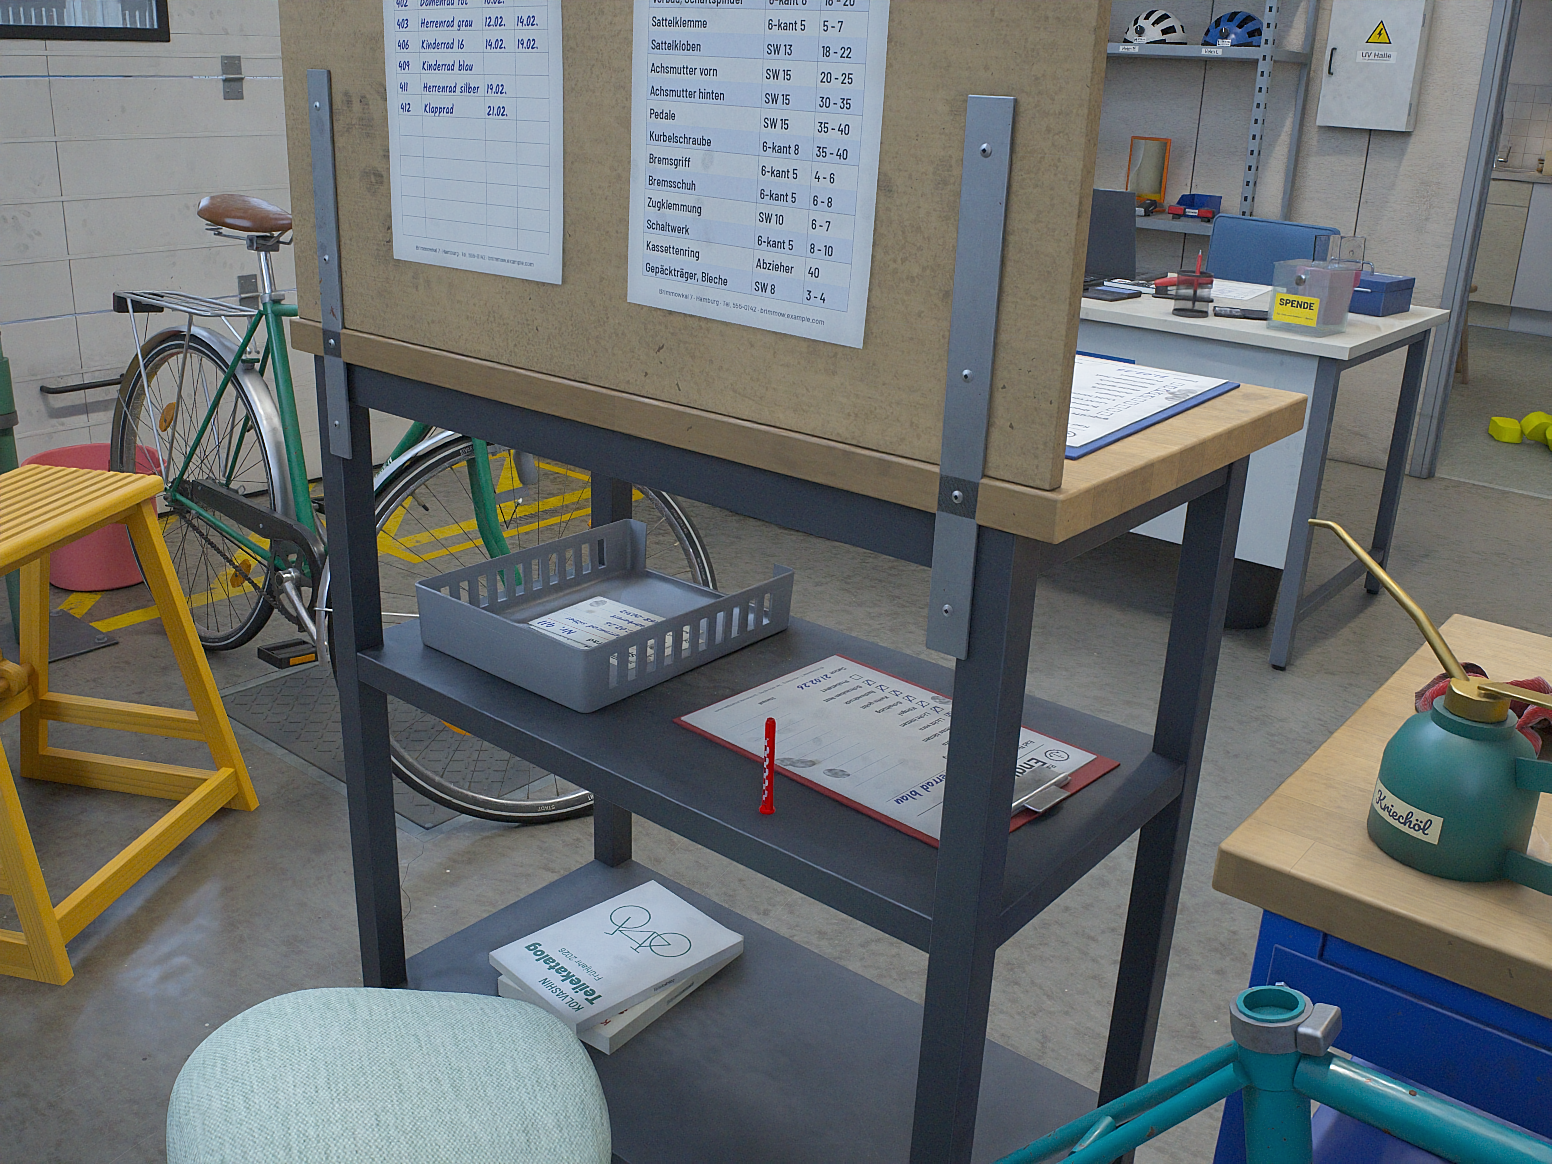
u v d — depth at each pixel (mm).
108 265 3639
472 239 1090
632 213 976
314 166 1200
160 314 3786
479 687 1293
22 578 2324
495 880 2254
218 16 3698
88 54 3458
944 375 846
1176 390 1088
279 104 3902
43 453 3434
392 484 2326
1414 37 4427
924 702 1287
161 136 3661
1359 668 3212
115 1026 1868
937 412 856
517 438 1125
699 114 917
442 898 2199
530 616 1452
